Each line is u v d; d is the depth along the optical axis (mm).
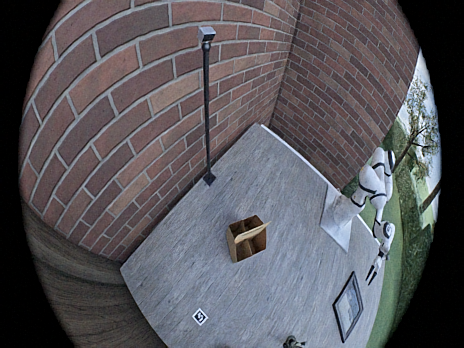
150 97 340
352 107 811
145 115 355
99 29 107
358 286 372
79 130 170
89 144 213
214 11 328
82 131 180
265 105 1229
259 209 681
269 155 888
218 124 744
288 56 1074
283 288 470
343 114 921
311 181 810
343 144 1044
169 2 209
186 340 309
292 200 724
